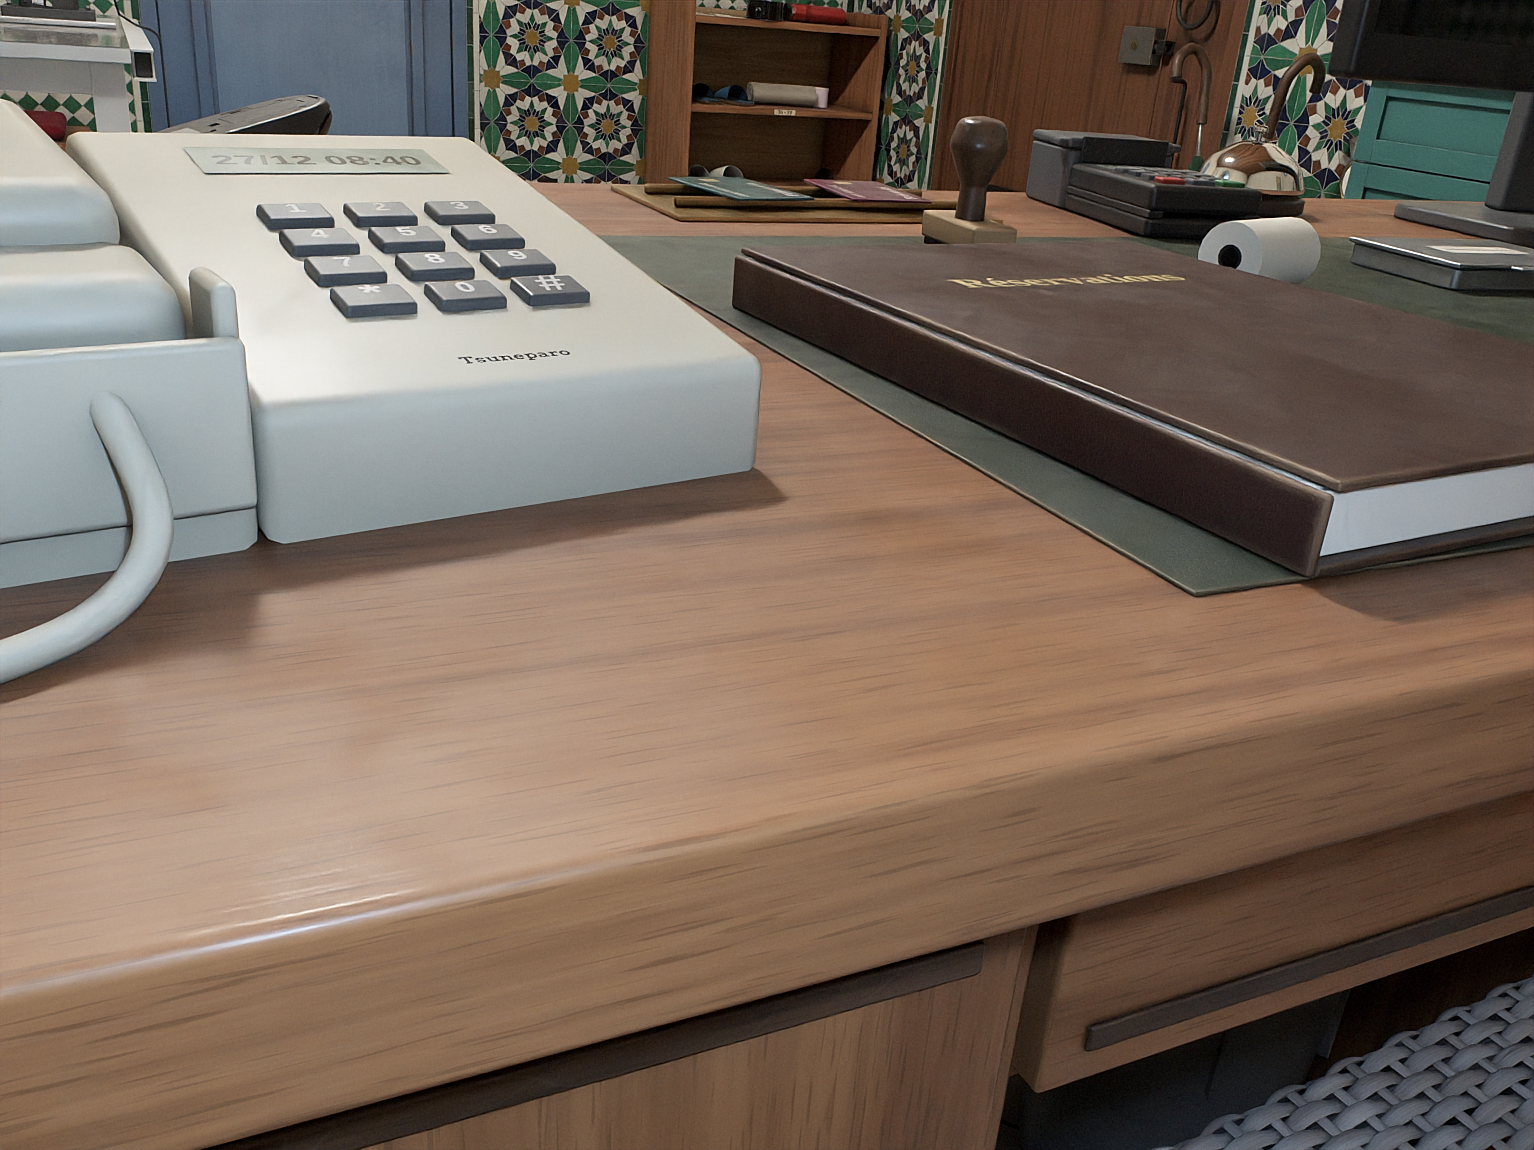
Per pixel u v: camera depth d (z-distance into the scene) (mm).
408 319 319
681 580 280
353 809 194
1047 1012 317
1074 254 572
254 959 168
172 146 394
